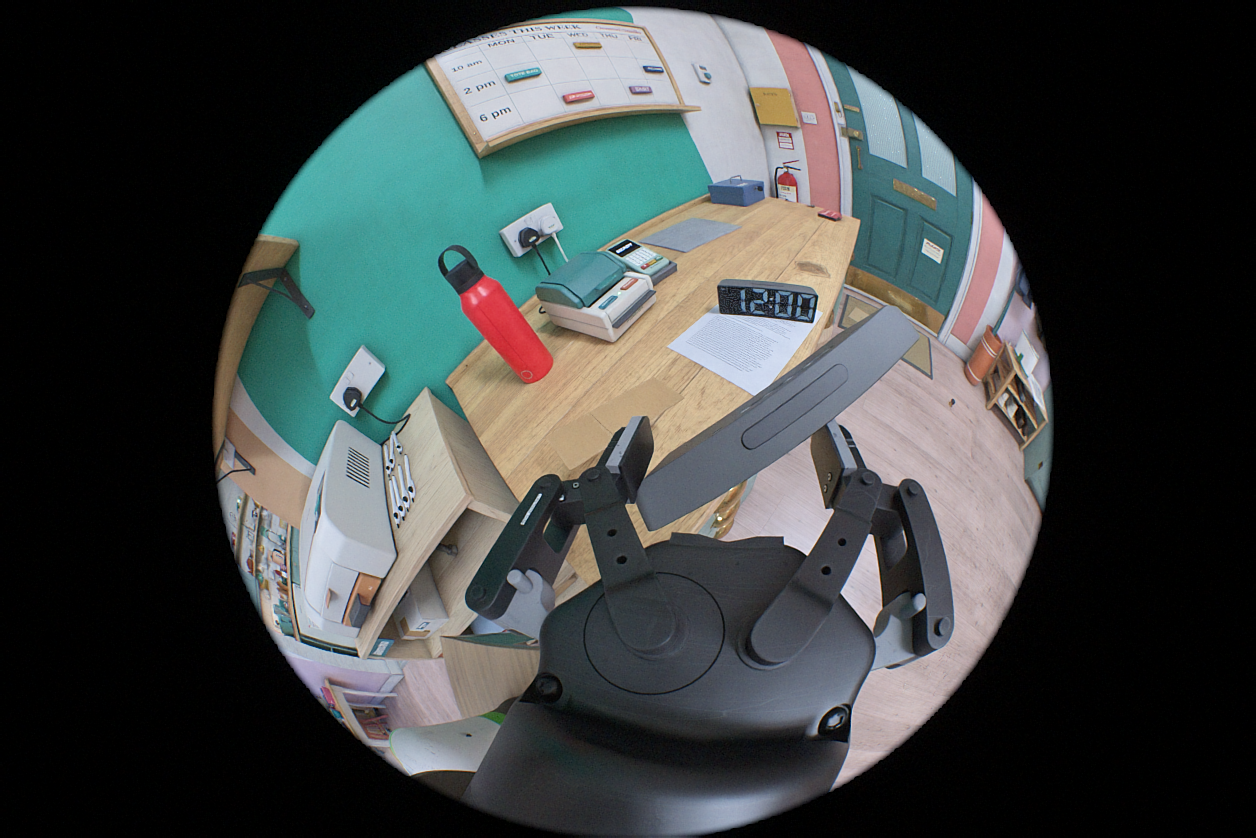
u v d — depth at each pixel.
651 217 0.746
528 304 0.628
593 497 0.085
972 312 0.474
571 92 0.269
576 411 0.400
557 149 0.408
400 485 0.369
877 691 0.262
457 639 0.291
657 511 0.110
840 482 0.072
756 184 0.662
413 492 0.338
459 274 0.277
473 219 0.408
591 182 0.537
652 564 0.062
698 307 0.446
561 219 0.560
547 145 0.384
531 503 0.088
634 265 0.509
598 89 0.291
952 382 0.733
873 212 0.723
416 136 0.150
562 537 0.096
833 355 0.084
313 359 0.255
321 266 0.178
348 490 0.263
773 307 0.364
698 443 0.106
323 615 0.128
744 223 0.619
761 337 0.369
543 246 0.577
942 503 0.553
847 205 0.820
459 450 0.435
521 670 0.247
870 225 0.814
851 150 0.465
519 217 0.483
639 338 0.444
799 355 0.334
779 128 0.649
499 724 0.131
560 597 0.860
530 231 0.480
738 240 0.559
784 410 0.091
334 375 0.319
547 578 0.080
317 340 0.249
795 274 0.431
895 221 0.635
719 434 0.100
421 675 0.731
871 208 0.712
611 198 0.611
